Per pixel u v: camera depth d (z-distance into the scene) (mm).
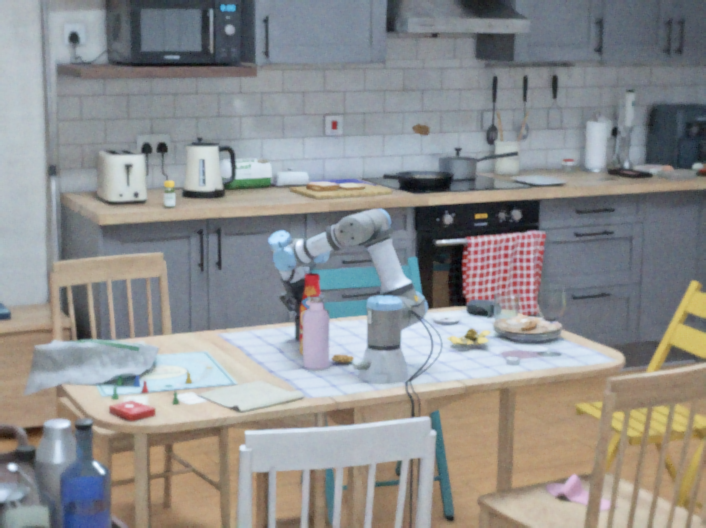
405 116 6108
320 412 3366
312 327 3448
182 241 5148
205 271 5203
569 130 6514
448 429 5368
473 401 5756
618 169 6370
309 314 3450
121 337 5101
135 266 4304
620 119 6635
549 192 5792
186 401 3184
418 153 6172
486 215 5669
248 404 3119
